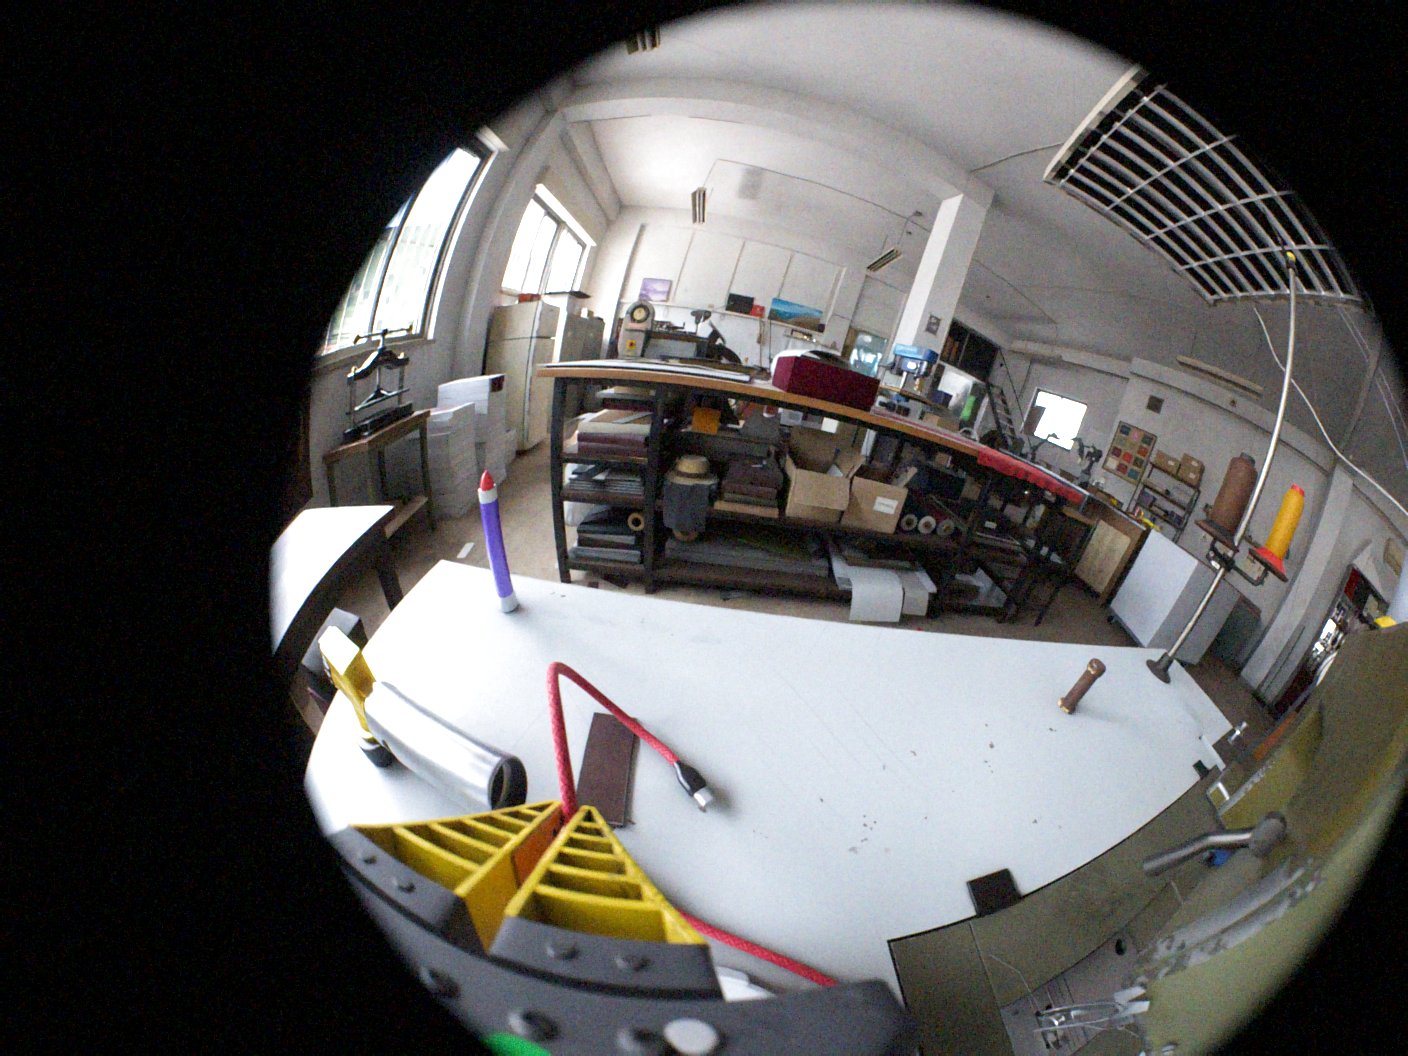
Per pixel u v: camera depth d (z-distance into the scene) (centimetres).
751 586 152.4
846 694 26.8
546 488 187.5
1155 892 14.1
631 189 224.4
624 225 295.5
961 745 25.3
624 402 138.2
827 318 560.0
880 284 546.6
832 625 33.8
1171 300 213.2
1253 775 17.7
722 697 23.0
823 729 23.4
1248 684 270.1
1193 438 376.2
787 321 534.1
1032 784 23.2
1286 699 208.5
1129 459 489.6
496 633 18.5
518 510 155.2
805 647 30.0
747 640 28.6
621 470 120.8
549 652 19.8
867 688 28.0
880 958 11.2
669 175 210.9
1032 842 18.6
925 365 245.4
